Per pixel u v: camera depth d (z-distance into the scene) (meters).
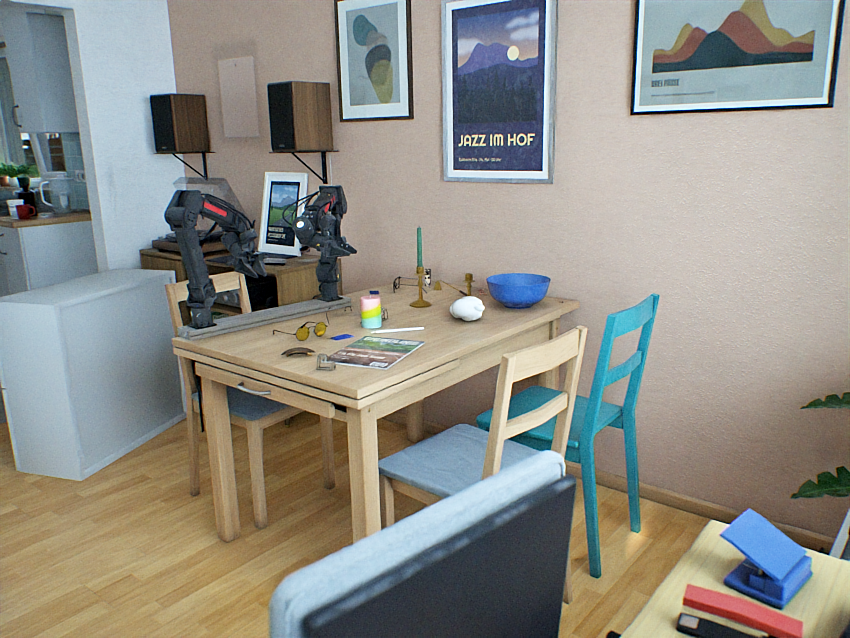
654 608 0.995
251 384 2.098
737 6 2.184
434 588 0.730
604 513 2.637
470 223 3.000
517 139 2.766
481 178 2.898
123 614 2.128
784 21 2.114
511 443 2.184
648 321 2.311
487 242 2.966
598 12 2.472
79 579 2.305
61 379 2.874
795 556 1.032
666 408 2.615
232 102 3.825
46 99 4.538
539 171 2.734
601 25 2.475
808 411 2.307
